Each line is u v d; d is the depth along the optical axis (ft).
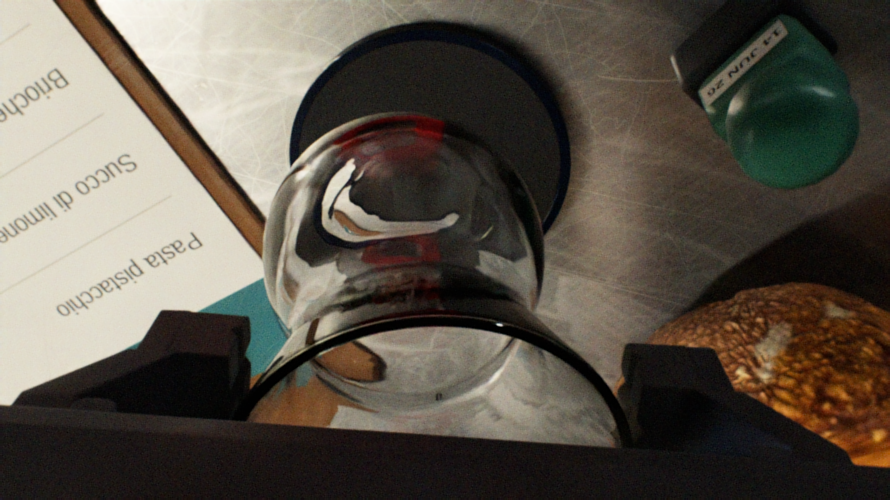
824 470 0.408
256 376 1.395
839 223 1.227
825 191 1.207
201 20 1.149
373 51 1.124
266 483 0.373
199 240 1.282
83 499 0.358
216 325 0.549
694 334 1.057
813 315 1.003
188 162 1.230
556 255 1.277
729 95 0.960
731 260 1.264
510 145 1.172
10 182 1.257
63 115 1.204
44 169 1.244
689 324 1.093
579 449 0.411
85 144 1.222
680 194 1.222
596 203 1.235
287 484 0.374
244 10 1.139
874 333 0.969
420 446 0.403
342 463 0.387
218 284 1.315
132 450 0.386
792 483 0.395
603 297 1.305
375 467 0.387
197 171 1.236
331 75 1.142
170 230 1.277
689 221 1.240
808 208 1.220
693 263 1.270
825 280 1.270
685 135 1.182
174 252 1.294
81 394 0.469
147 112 1.199
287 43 1.156
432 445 0.405
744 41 1.019
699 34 1.092
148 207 1.262
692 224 1.242
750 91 0.893
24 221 1.285
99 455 0.382
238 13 1.142
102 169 1.238
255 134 1.218
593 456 0.405
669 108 1.166
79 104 1.195
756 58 0.959
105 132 1.212
